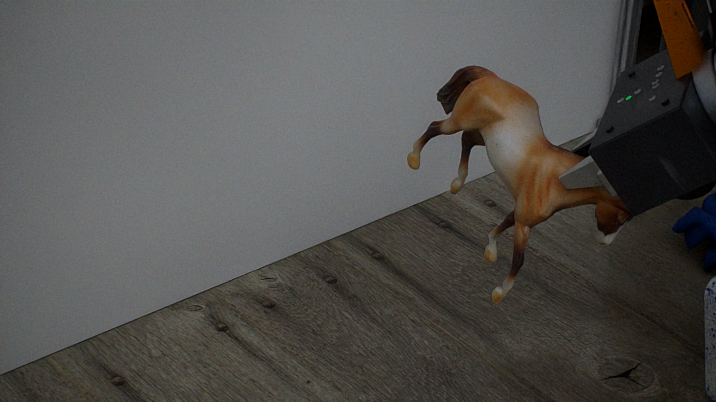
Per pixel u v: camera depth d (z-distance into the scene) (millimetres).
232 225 1535
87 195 1393
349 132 1592
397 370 1437
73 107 1340
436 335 1489
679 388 1422
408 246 1636
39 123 1323
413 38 1595
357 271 1589
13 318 1397
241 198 1527
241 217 1539
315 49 1507
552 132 1831
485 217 1694
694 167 1008
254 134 1501
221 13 1406
